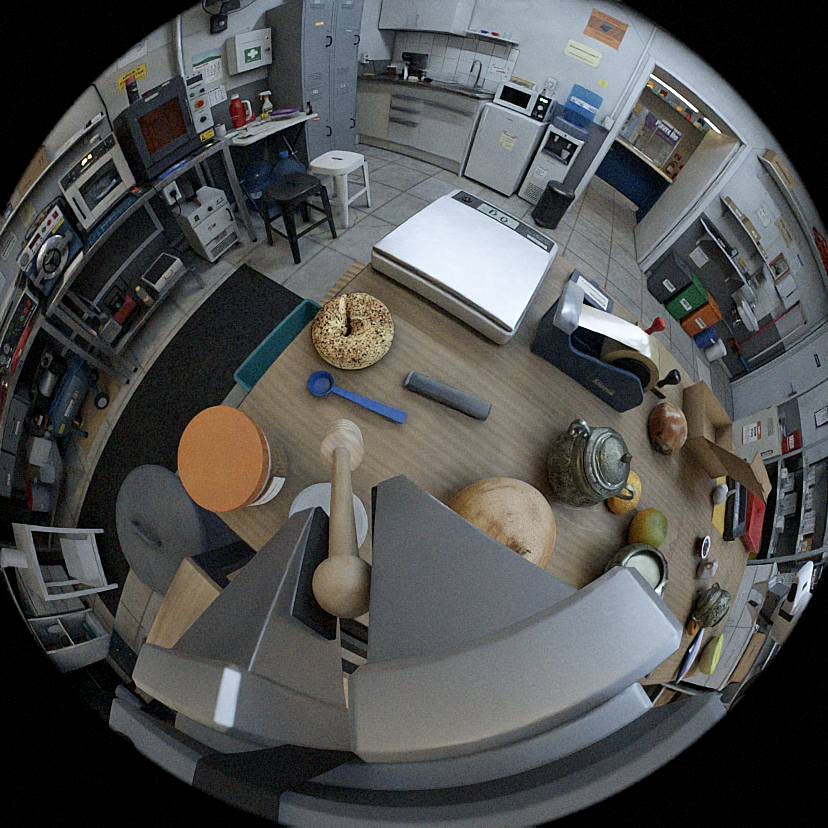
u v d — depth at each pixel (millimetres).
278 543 53
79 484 831
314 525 58
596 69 645
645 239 2022
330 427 128
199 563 262
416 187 1905
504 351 402
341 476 85
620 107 862
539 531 227
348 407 348
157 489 536
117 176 530
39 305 337
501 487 255
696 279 1540
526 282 389
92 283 832
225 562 316
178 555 489
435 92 1334
